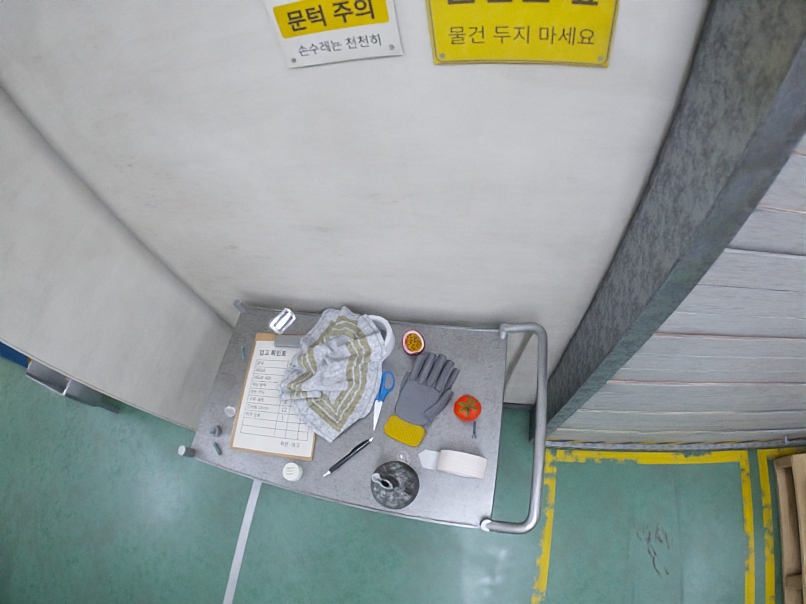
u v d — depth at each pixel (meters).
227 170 0.597
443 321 0.944
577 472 1.354
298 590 1.235
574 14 0.305
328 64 0.409
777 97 0.190
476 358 0.832
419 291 0.837
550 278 0.707
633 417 1.014
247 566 1.306
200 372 1.132
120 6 0.341
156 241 0.857
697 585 0.979
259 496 1.486
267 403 0.840
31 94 0.465
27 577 1.241
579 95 0.385
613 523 1.208
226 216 0.715
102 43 0.387
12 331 0.531
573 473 1.356
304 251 0.778
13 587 1.197
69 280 0.668
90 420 1.807
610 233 0.568
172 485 1.546
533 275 0.709
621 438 1.251
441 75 0.402
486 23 0.335
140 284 0.883
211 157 0.574
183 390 1.050
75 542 1.377
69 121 0.522
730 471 1.190
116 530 1.418
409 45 0.375
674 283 0.407
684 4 0.262
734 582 0.936
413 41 0.370
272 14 0.354
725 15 0.232
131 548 1.363
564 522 1.253
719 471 1.205
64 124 0.529
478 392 0.788
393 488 0.589
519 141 0.461
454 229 0.637
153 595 1.228
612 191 0.494
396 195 0.591
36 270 0.585
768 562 0.930
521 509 1.316
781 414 0.865
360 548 1.318
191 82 0.446
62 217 0.638
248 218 0.709
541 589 1.122
